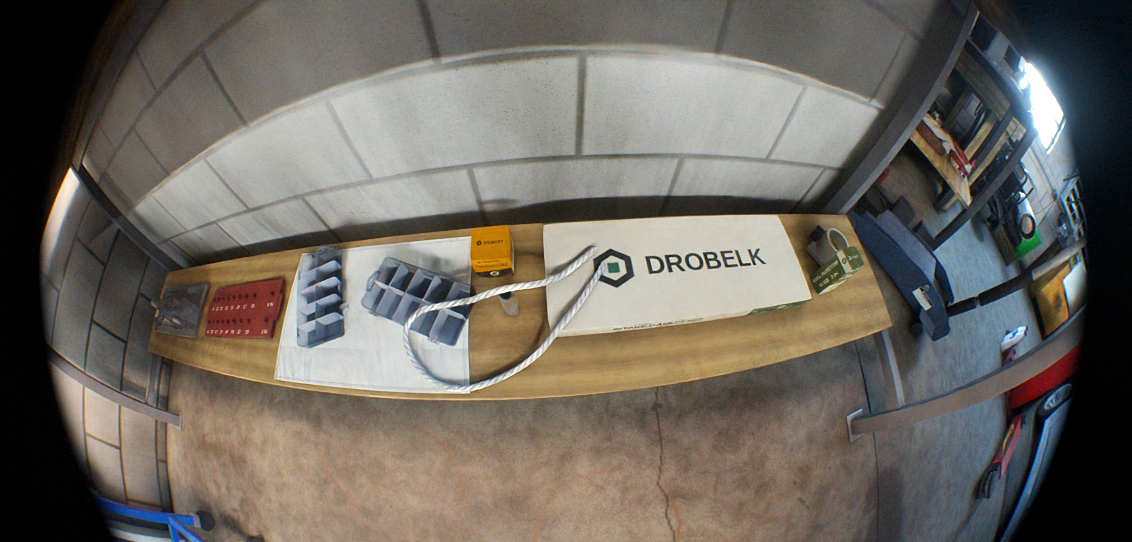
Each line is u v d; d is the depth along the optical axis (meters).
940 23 0.155
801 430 0.546
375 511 0.474
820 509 0.442
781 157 0.561
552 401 0.607
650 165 0.586
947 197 0.812
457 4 0.297
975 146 0.647
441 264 0.540
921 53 0.244
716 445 0.551
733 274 0.494
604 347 0.472
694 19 0.328
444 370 0.453
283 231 0.627
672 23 0.336
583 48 0.373
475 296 0.449
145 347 0.416
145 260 0.456
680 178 0.621
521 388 0.443
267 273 0.534
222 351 0.437
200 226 0.525
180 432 0.440
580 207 0.688
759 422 0.566
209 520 0.313
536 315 0.497
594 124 0.494
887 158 0.427
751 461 0.527
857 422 0.509
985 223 0.898
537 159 0.559
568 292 0.481
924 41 0.219
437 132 0.475
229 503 0.386
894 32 0.242
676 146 0.542
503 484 0.526
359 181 0.544
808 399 0.579
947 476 0.347
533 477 0.534
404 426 0.572
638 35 0.356
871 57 0.308
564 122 0.488
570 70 0.404
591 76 0.414
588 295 0.479
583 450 0.560
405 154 0.505
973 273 0.723
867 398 0.560
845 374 0.596
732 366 0.451
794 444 0.532
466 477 0.529
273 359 0.443
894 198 0.914
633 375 0.451
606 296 0.478
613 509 0.501
